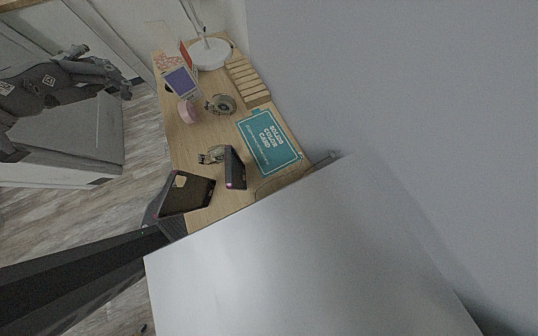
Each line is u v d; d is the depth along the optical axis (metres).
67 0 0.316
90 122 1.044
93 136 1.025
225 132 0.366
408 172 0.132
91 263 0.417
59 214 1.039
